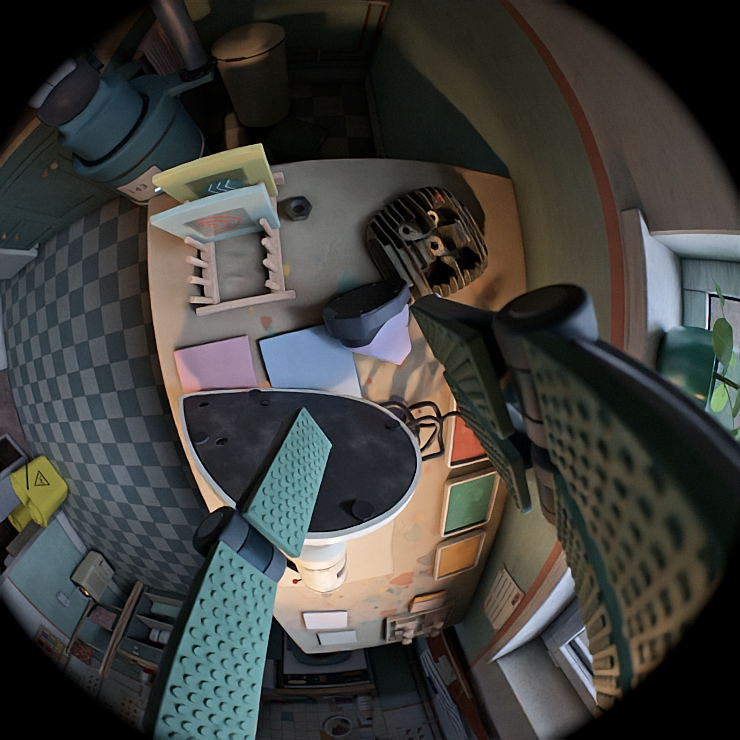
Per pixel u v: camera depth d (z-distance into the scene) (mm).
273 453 94
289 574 460
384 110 821
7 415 901
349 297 322
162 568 1440
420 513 461
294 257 332
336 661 1069
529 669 313
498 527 533
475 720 281
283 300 343
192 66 211
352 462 241
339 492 207
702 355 106
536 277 370
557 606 331
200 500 1335
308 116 953
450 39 267
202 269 303
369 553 470
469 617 625
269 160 994
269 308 343
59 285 890
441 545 481
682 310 184
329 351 357
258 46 397
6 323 775
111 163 266
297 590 479
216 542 57
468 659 562
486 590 550
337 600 506
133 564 1403
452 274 337
